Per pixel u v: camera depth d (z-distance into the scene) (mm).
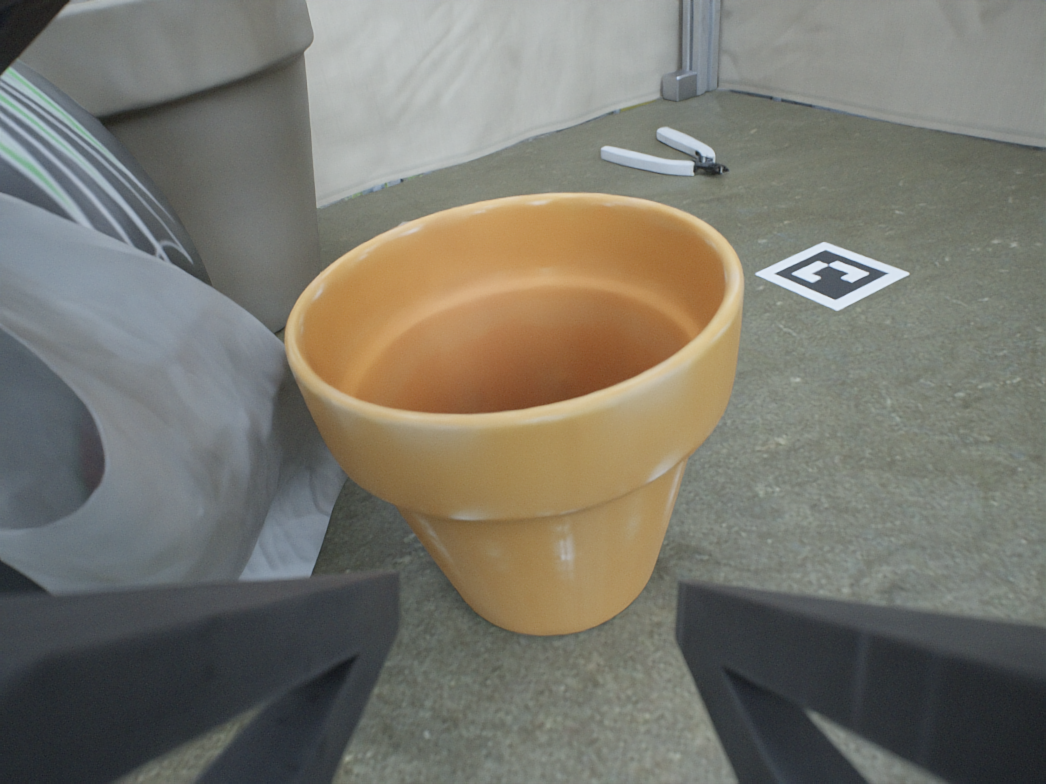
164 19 316
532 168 674
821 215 501
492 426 156
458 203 626
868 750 208
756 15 726
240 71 351
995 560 253
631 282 260
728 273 194
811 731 79
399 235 256
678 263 236
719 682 89
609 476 171
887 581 253
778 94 741
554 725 227
